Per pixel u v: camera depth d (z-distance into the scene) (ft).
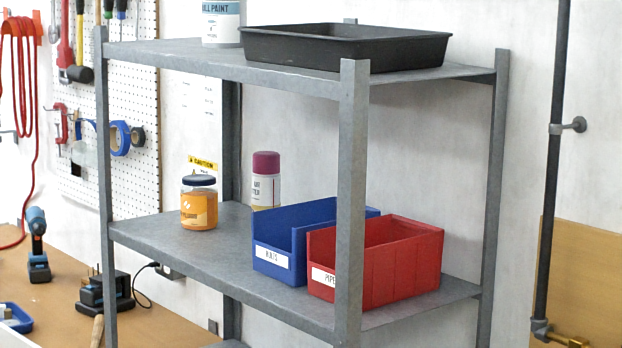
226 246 7.126
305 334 7.994
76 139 10.236
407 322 7.016
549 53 5.692
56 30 10.442
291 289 6.241
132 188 9.748
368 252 5.764
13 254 11.287
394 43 5.630
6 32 11.072
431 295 6.170
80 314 9.466
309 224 6.863
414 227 6.357
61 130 10.839
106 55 7.191
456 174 6.424
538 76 5.781
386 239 6.545
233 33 6.922
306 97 7.508
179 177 9.147
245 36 6.107
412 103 6.636
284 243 6.745
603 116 5.471
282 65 5.936
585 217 5.676
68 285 10.280
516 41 5.866
